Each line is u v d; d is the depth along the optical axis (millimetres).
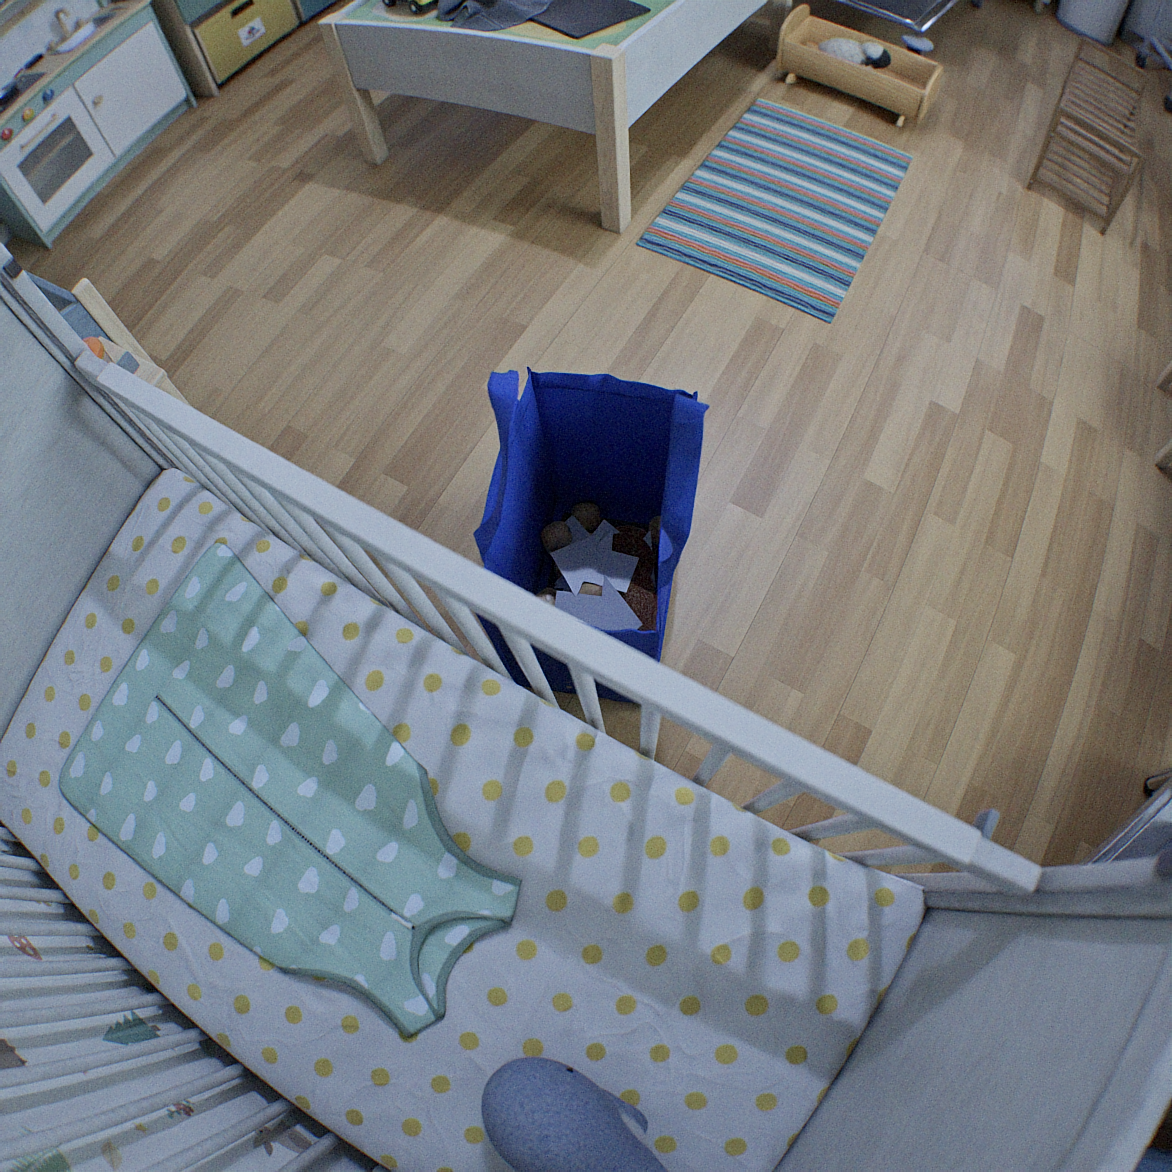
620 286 1528
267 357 1531
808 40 1790
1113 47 2037
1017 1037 418
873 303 1486
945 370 1419
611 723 1216
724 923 748
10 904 724
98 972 754
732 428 1391
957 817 1120
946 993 577
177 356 1563
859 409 1393
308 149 1814
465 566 609
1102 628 1209
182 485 981
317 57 2042
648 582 1211
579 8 1242
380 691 858
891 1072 573
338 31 1324
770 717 1203
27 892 723
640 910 760
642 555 1267
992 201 1609
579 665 599
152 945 756
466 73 1324
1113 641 1199
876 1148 493
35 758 846
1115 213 1481
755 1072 685
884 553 1288
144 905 775
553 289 1536
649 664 572
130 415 886
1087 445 1344
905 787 1146
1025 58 1923
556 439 1152
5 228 1853
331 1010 731
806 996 711
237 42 1935
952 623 1236
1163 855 347
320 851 782
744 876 764
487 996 735
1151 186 1666
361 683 862
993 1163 335
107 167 1862
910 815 519
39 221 1721
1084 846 1076
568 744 827
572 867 780
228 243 1693
